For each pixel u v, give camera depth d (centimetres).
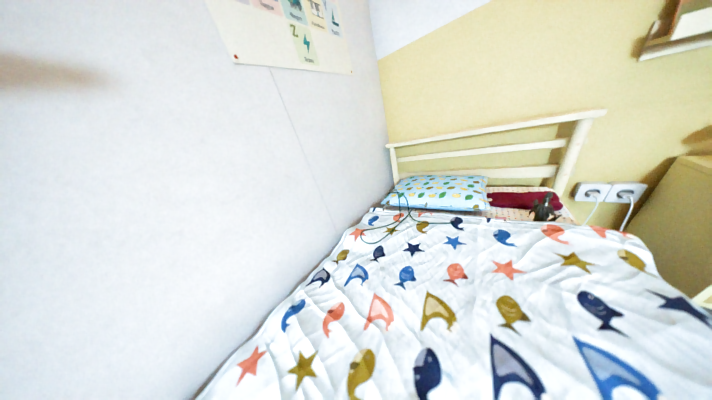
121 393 25.3
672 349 19.6
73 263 21.2
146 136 25.5
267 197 42.8
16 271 18.0
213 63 31.3
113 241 23.8
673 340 20.2
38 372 19.4
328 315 36.9
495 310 29.3
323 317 36.6
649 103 47.3
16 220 17.8
